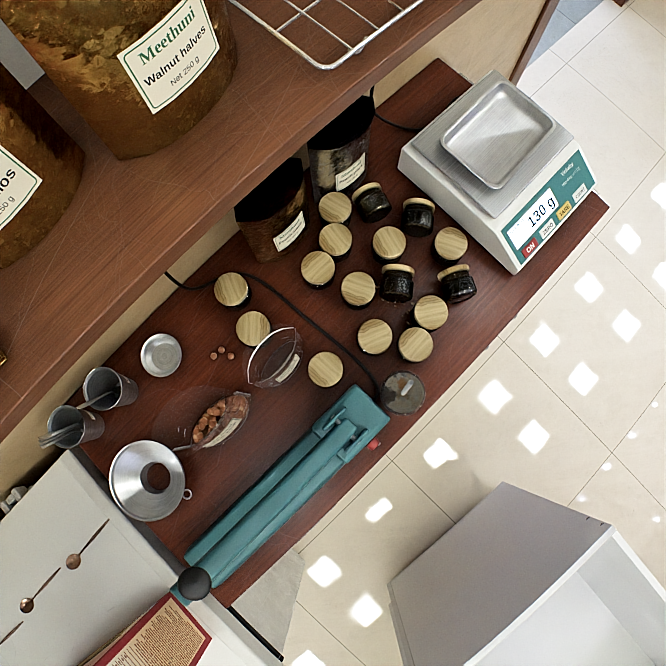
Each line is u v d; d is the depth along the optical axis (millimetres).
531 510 1266
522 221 863
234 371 901
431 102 989
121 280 346
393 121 981
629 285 1847
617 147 1947
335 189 901
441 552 1486
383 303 920
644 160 1938
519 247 873
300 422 886
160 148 361
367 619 1655
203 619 881
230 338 911
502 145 855
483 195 840
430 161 854
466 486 1730
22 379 335
